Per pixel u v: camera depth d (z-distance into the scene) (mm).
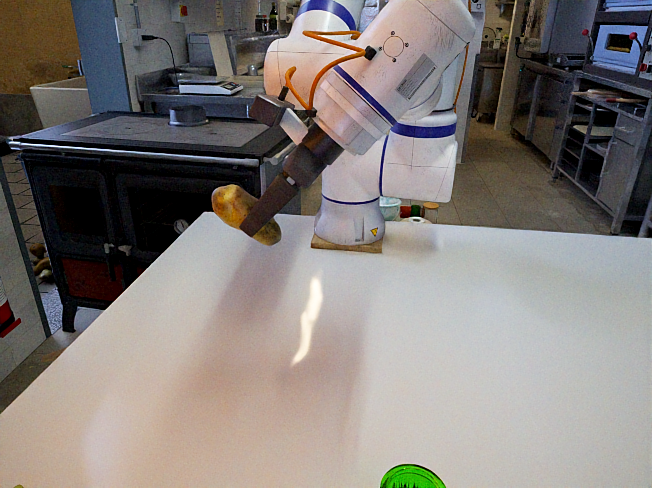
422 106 639
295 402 763
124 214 1763
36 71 4568
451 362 856
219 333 925
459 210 3490
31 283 1938
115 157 1683
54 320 2174
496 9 6926
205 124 2016
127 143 1703
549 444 693
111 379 805
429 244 1301
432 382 808
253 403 759
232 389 787
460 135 4496
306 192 3806
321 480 635
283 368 836
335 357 865
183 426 715
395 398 773
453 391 789
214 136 1818
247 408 750
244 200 603
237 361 851
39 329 2008
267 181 1687
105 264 1893
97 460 659
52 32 4393
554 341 916
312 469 650
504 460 667
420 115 702
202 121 2009
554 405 764
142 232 1859
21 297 1892
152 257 1822
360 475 643
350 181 1192
